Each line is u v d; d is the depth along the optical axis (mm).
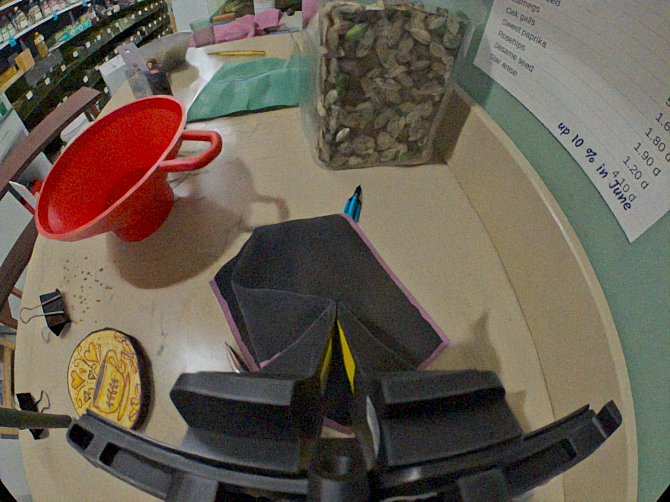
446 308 178
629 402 68
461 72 214
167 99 172
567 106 115
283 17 722
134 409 113
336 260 179
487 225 212
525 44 126
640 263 82
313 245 181
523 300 175
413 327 169
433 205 227
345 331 92
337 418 110
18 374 96
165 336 152
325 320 101
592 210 117
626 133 77
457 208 228
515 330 170
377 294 179
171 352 147
